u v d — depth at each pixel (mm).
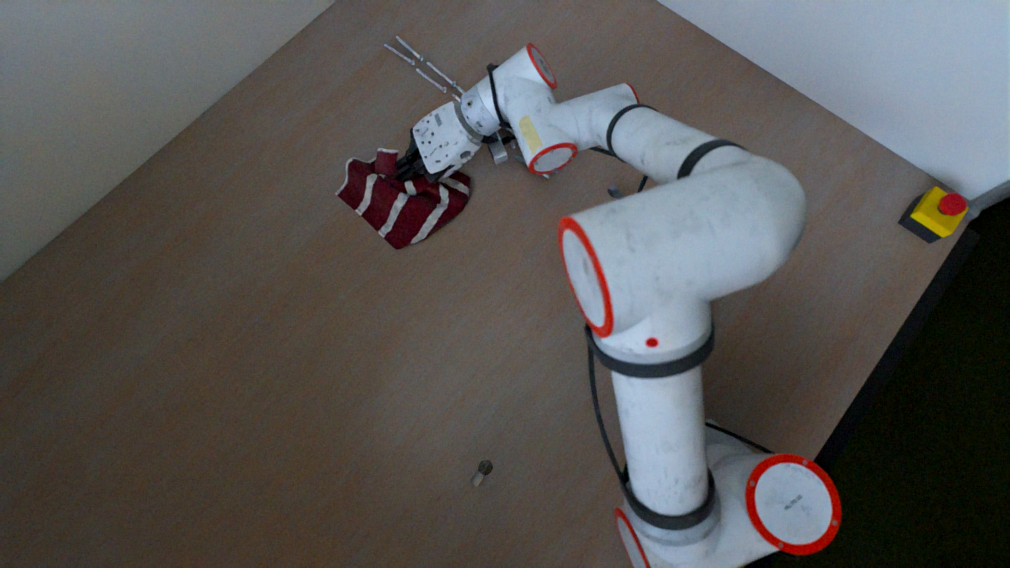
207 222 1015
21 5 738
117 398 919
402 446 895
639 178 1042
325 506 868
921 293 973
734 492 672
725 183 456
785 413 911
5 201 891
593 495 873
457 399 918
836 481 1628
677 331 466
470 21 1153
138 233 1008
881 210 1022
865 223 1014
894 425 1677
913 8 848
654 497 604
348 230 1010
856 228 1011
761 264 456
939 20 836
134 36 883
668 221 440
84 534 856
